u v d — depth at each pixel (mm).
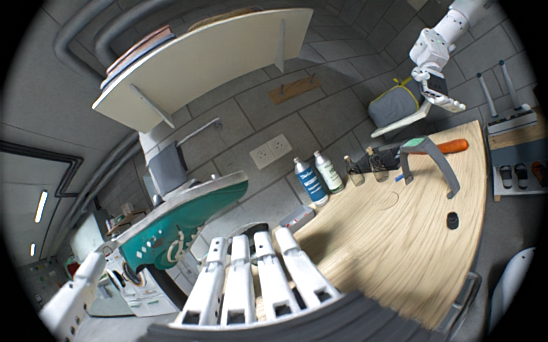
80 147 705
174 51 238
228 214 429
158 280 118
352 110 548
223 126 473
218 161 452
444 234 65
